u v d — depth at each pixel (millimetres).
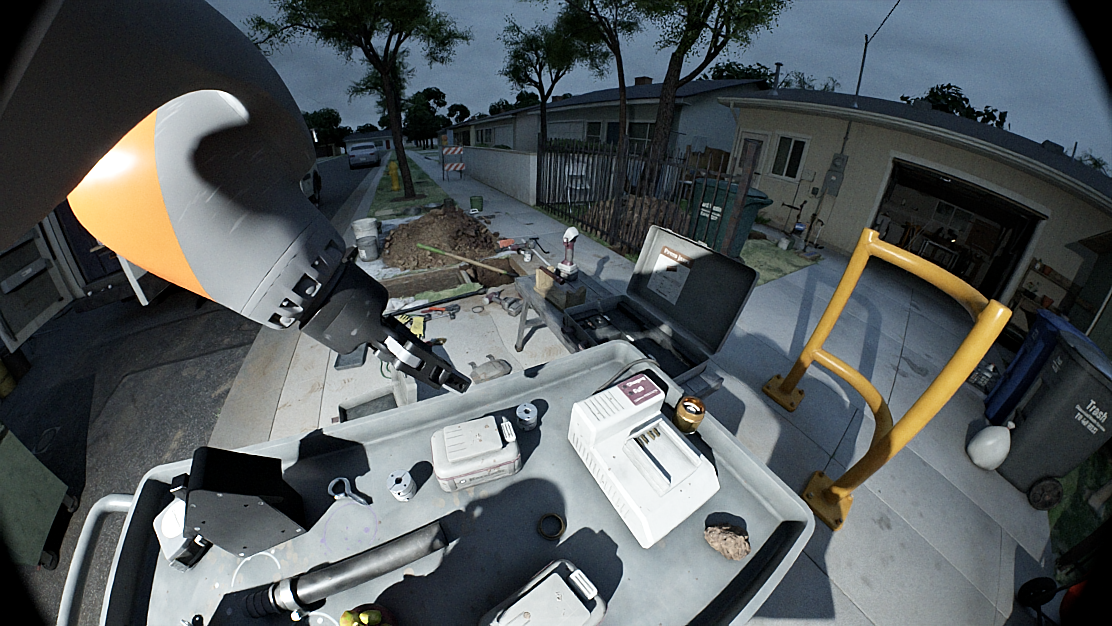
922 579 521
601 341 1074
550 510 328
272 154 136
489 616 192
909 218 5972
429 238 3251
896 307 2732
